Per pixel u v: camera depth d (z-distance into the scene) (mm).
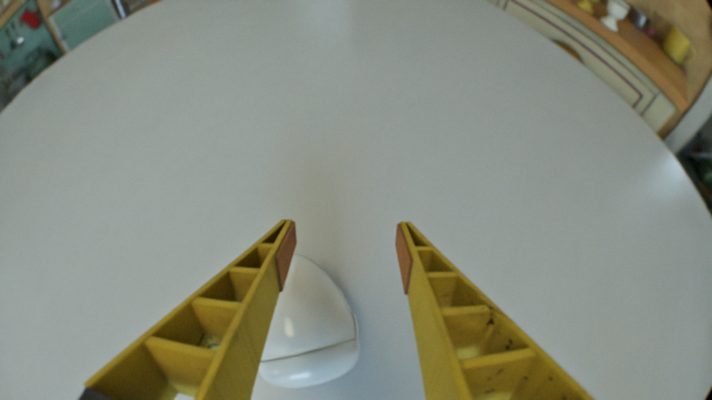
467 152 236
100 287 169
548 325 158
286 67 301
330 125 251
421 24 365
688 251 173
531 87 294
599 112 281
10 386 91
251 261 77
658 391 107
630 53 289
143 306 165
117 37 419
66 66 392
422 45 330
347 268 184
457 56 320
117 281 173
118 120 269
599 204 208
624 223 197
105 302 163
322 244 193
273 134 246
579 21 348
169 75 309
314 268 141
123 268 179
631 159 241
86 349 141
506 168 227
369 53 316
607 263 178
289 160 230
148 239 192
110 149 245
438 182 219
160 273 179
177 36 373
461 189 216
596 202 209
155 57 342
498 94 282
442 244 193
